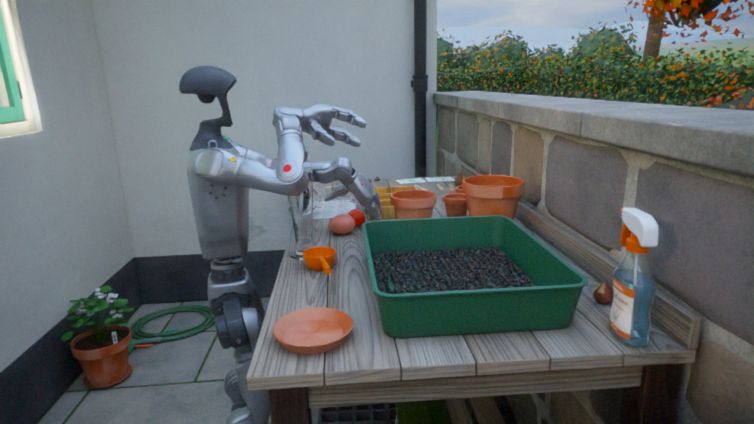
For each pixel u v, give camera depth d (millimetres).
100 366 2156
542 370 791
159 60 2679
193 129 2783
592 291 1020
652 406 849
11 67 1979
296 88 2768
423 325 843
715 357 771
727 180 747
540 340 838
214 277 1349
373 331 881
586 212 1158
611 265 1013
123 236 2822
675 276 857
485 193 1313
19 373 1901
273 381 760
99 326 2197
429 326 844
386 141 2882
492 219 1257
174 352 2468
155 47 2661
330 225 1423
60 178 2225
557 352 801
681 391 871
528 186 1502
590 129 1079
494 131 1794
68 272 2254
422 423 1071
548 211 1370
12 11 1989
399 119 2855
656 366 829
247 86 2746
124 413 2026
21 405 1907
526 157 1511
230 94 2750
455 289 1017
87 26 2535
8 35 1968
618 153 1025
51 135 2173
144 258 2951
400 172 2935
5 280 1844
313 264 1155
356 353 812
